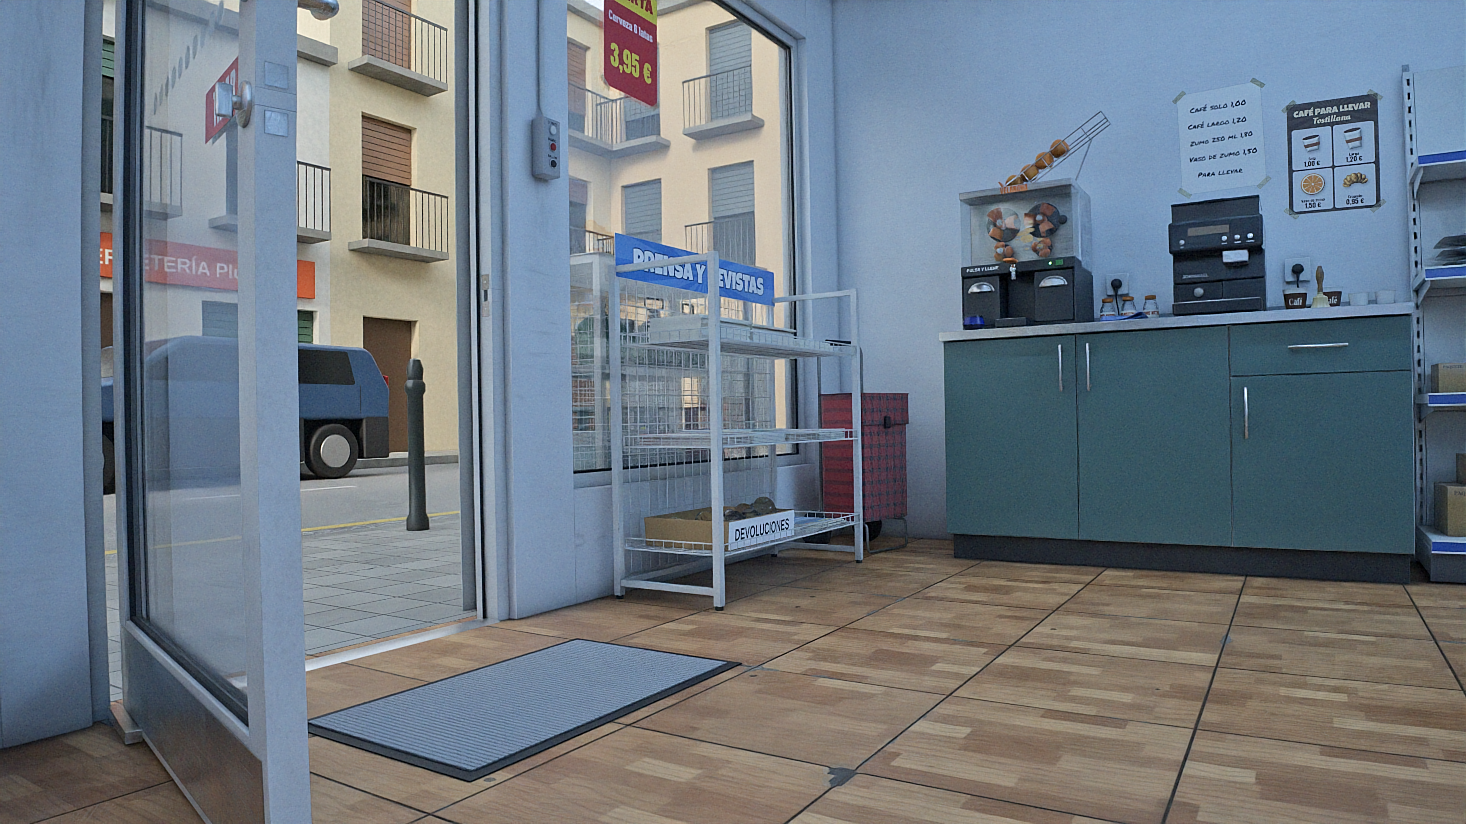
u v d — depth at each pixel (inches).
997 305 138.99
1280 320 113.85
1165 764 55.46
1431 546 108.57
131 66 65.45
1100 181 147.10
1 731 60.11
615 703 69.74
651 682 75.30
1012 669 77.82
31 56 62.09
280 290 39.10
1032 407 131.74
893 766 56.66
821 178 167.29
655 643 89.83
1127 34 144.42
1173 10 140.65
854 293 137.10
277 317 39.01
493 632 95.50
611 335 112.73
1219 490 118.67
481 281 101.60
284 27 39.21
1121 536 125.33
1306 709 64.57
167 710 54.10
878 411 148.17
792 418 163.22
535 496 104.50
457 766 57.06
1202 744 58.57
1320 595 104.39
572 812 50.67
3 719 60.16
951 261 160.75
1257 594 106.23
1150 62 142.66
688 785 54.33
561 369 108.47
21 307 61.70
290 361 39.37
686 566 124.52
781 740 61.82
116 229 65.87
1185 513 120.92
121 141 65.41
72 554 64.25
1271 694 68.40
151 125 59.36
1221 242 120.69
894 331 166.64
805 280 163.89
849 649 86.06
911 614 100.80
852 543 159.24
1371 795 49.43
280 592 38.94
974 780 54.07
